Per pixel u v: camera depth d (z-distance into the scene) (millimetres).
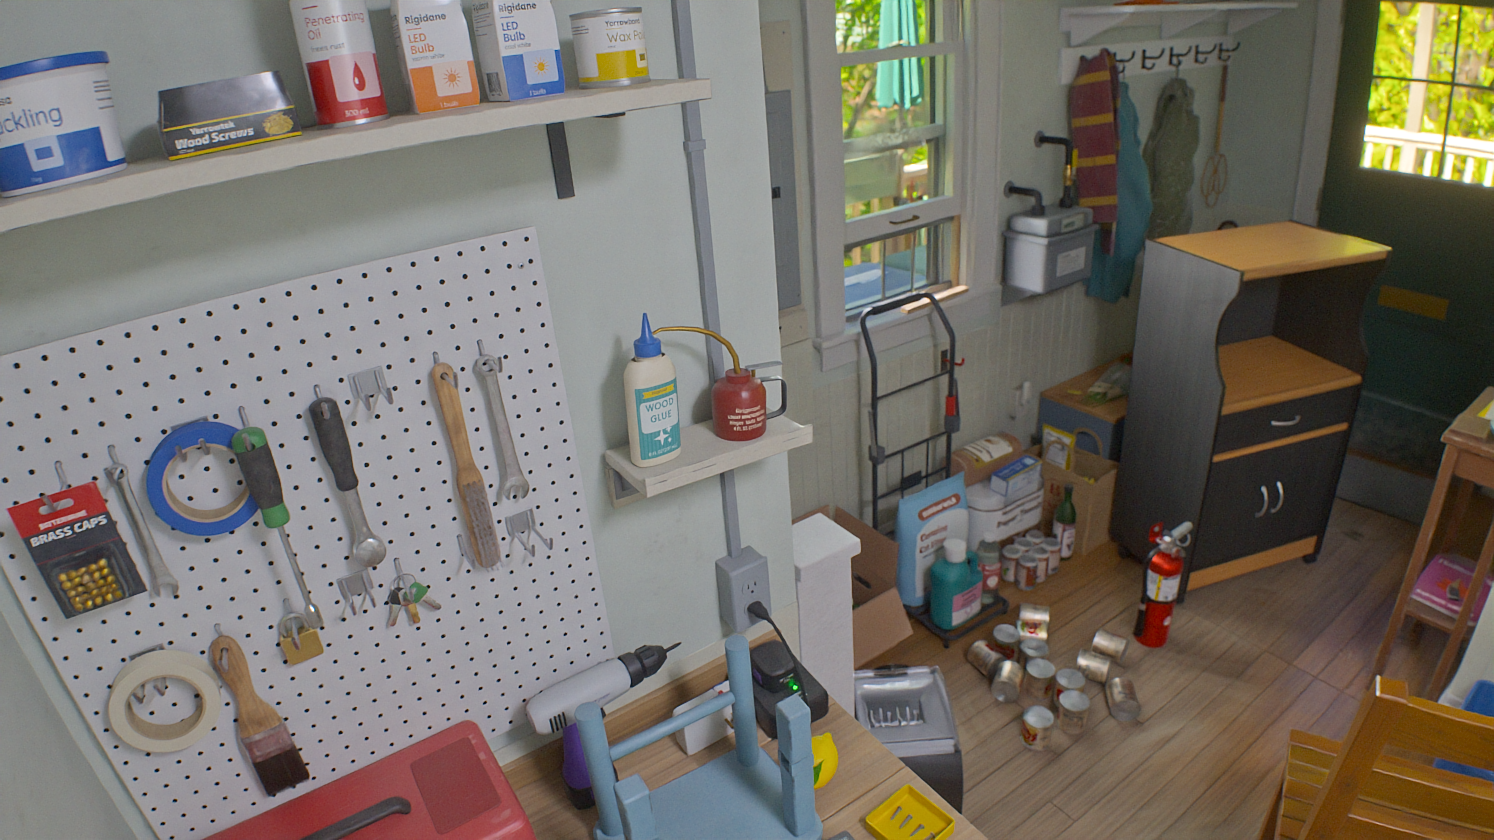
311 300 805
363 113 690
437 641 1001
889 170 2515
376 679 972
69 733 807
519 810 913
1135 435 2724
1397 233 3015
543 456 1001
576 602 1097
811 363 2522
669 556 1189
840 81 2295
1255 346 2688
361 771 977
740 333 1132
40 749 718
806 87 2191
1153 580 2397
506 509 996
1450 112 2722
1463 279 2842
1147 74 2992
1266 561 2666
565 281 970
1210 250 2356
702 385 1125
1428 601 2036
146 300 742
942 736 1814
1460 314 2885
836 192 2346
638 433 985
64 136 551
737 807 1071
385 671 975
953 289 2751
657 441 996
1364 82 2950
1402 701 959
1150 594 2420
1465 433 1816
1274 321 2733
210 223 753
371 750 998
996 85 2555
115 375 726
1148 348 2585
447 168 858
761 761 1138
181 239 743
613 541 1127
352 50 669
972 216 2697
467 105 735
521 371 951
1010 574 2832
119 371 727
